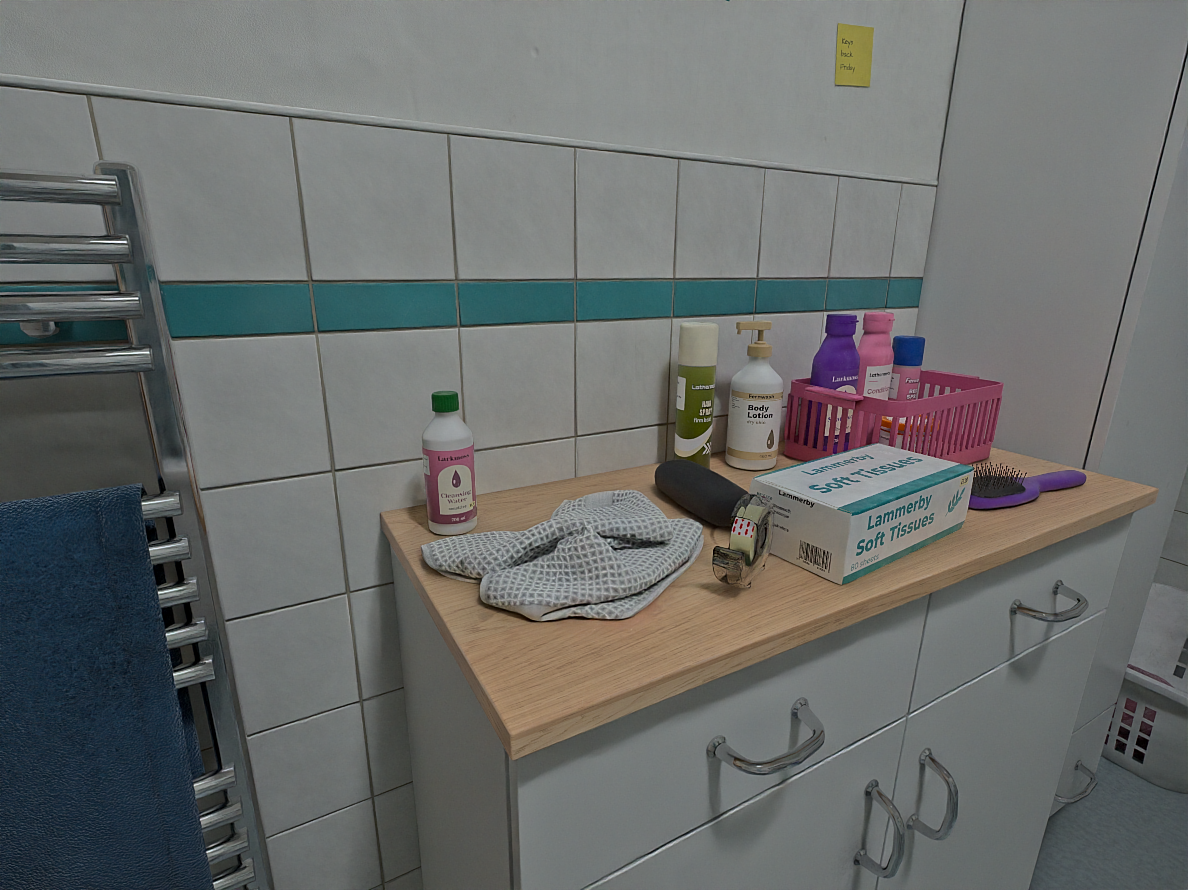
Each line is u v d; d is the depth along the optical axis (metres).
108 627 0.510
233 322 0.598
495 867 0.493
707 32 0.773
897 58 0.939
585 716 0.407
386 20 0.601
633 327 0.823
